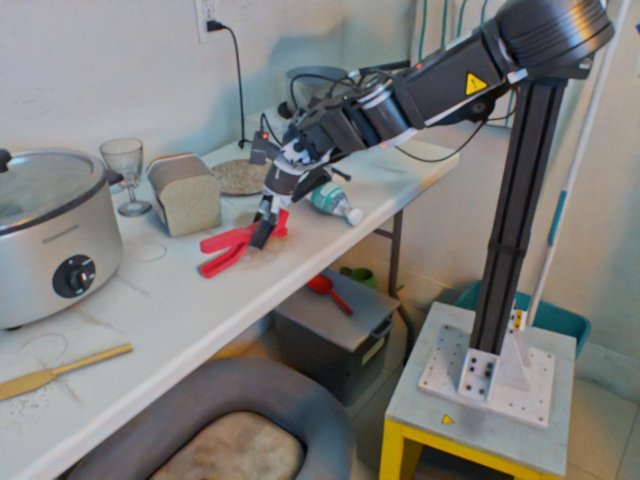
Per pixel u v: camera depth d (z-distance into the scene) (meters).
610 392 1.667
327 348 1.605
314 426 1.390
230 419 1.500
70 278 0.804
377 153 1.363
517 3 0.571
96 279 0.862
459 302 1.655
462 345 1.150
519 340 1.058
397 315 1.970
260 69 1.468
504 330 0.994
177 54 1.236
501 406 1.014
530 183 0.846
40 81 1.009
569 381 1.079
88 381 0.726
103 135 1.151
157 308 0.853
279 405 1.484
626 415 1.593
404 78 0.665
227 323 0.828
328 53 1.687
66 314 0.841
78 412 0.682
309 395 1.444
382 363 1.768
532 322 1.705
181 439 1.449
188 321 0.828
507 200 0.876
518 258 0.909
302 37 1.564
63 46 1.023
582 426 1.560
